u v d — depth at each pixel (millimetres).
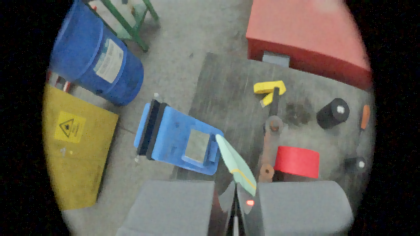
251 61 518
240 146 470
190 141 386
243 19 1572
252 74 508
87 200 1366
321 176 401
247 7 1593
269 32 509
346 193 373
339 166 393
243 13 1588
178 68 1629
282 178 426
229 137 484
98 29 1101
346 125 409
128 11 1500
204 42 1621
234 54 1512
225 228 56
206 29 1650
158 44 1764
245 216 61
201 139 381
